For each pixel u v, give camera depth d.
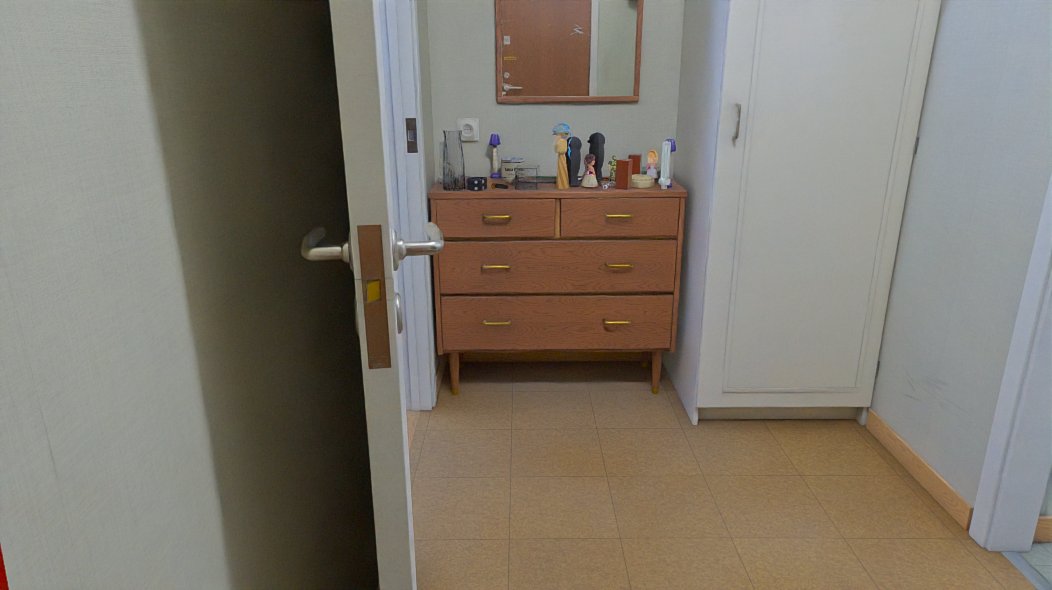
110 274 0.589
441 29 2.635
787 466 2.264
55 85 0.525
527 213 2.476
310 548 1.131
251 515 0.887
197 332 0.741
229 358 0.821
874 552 1.876
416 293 2.484
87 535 0.559
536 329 2.615
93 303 0.566
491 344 2.632
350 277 1.398
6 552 0.475
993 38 1.856
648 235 2.505
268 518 0.945
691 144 2.510
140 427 0.633
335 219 1.289
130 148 0.620
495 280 2.553
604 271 2.546
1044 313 1.678
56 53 0.527
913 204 2.214
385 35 2.215
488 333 2.618
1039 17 1.700
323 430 1.204
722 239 2.283
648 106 2.729
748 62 2.113
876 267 2.314
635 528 1.965
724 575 1.789
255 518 0.900
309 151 1.136
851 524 1.986
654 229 2.499
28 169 0.495
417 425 2.523
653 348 2.662
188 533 0.722
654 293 2.593
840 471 2.238
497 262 2.532
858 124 2.174
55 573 0.523
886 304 2.359
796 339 2.396
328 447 1.234
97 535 0.571
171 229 0.689
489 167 2.797
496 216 2.447
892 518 2.014
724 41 2.112
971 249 1.938
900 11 2.075
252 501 0.890
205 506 0.760
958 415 2.001
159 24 0.674
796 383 2.448
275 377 0.972
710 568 1.813
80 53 0.555
